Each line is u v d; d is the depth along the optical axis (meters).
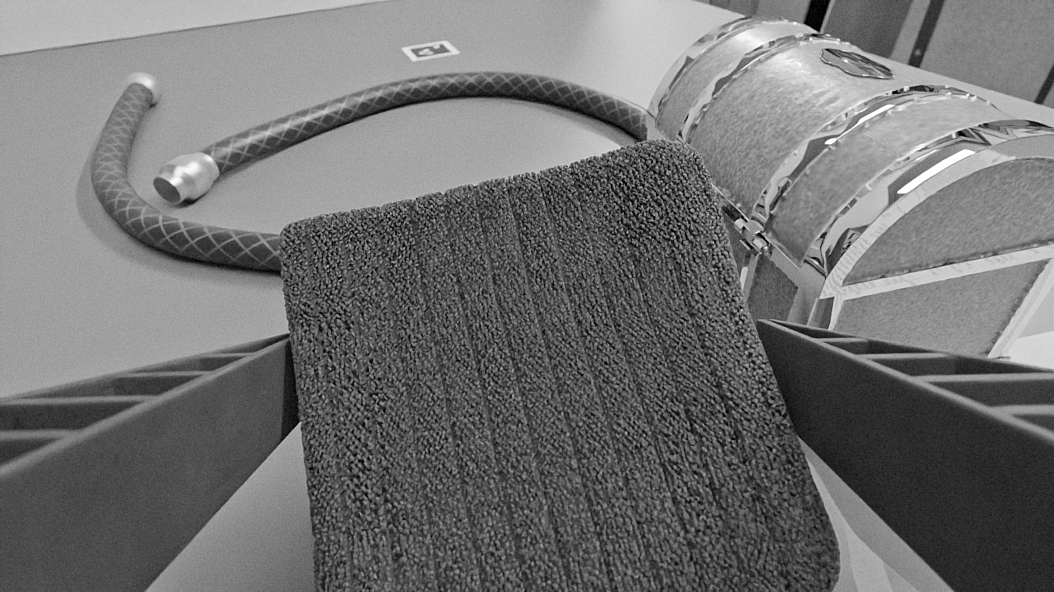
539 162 0.330
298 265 0.121
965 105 0.144
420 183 0.316
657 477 0.104
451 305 0.119
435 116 0.389
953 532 0.071
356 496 0.107
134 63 0.511
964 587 0.070
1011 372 0.087
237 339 0.224
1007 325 0.173
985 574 0.066
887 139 0.141
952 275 0.152
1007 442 0.063
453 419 0.111
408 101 0.403
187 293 0.248
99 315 0.239
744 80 0.186
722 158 0.182
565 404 0.111
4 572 0.056
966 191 0.134
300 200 0.307
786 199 0.156
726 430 0.107
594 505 0.103
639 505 0.102
